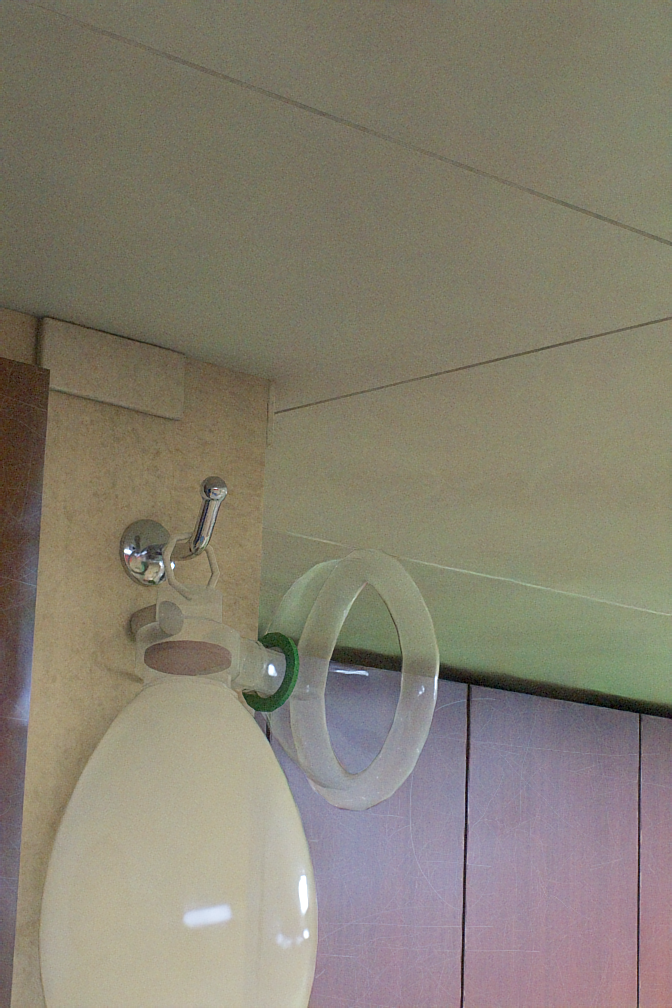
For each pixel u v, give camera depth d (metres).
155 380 1.216
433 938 2.168
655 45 0.832
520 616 1.971
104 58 0.860
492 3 0.803
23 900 1.128
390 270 1.088
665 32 0.821
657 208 0.994
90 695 1.170
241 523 1.251
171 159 0.958
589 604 1.905
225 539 1.242
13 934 1.105
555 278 1.091
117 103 0.901
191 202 1.007
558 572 1.779
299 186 0.983
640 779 2.390
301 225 1.031
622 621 1.977
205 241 1.057
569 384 1.267
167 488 1.220
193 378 1.242
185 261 1.085
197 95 0.891
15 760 1.118
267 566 1.796
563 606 1.918
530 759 2.285
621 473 1.461
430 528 1.640
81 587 1.175
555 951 2.274
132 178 0.981
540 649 2.135
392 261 1.075
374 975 2.113
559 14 0.809
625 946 2.341
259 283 1.113
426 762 2.191
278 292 1.126
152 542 1.201
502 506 1.564
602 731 2.361
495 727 2.259
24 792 1.136
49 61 0.864
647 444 1.388
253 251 1.068
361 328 1.179
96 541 1.185
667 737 2.426
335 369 1.254
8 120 0.922
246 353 1.230
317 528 1.653
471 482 1.499
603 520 1.595
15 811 1.114
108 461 1.197
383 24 0.822
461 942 2.191
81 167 0.970
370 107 0.897
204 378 1.247
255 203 1.006
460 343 1.199
